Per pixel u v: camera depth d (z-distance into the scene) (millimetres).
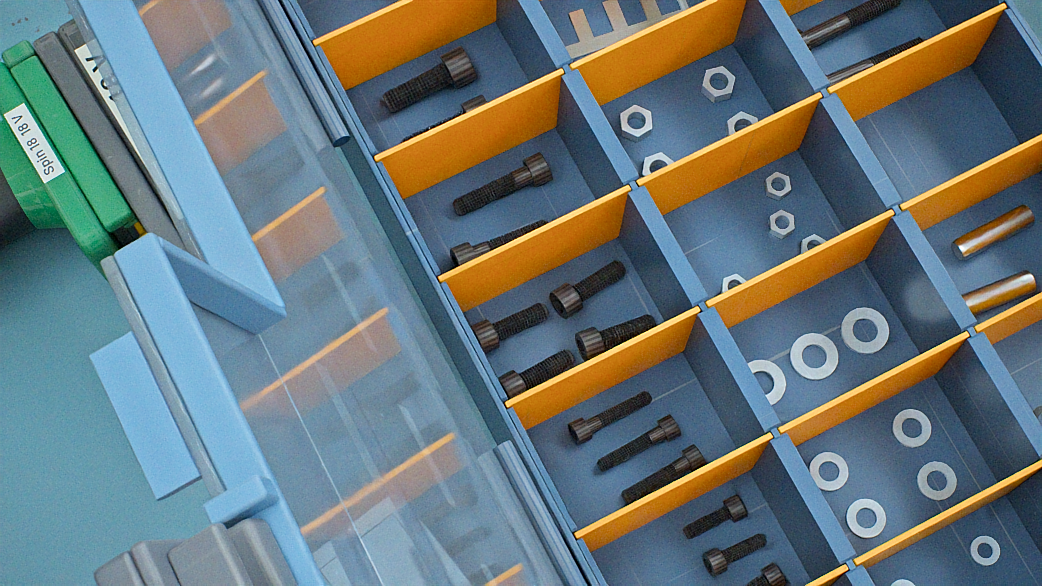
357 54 781
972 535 753
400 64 811
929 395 771
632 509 698
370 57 790
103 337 776
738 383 713
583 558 691
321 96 745
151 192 716
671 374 772
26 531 750
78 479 757
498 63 814
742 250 789
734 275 780
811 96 751
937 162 803
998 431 734
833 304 782
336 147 804
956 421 768
